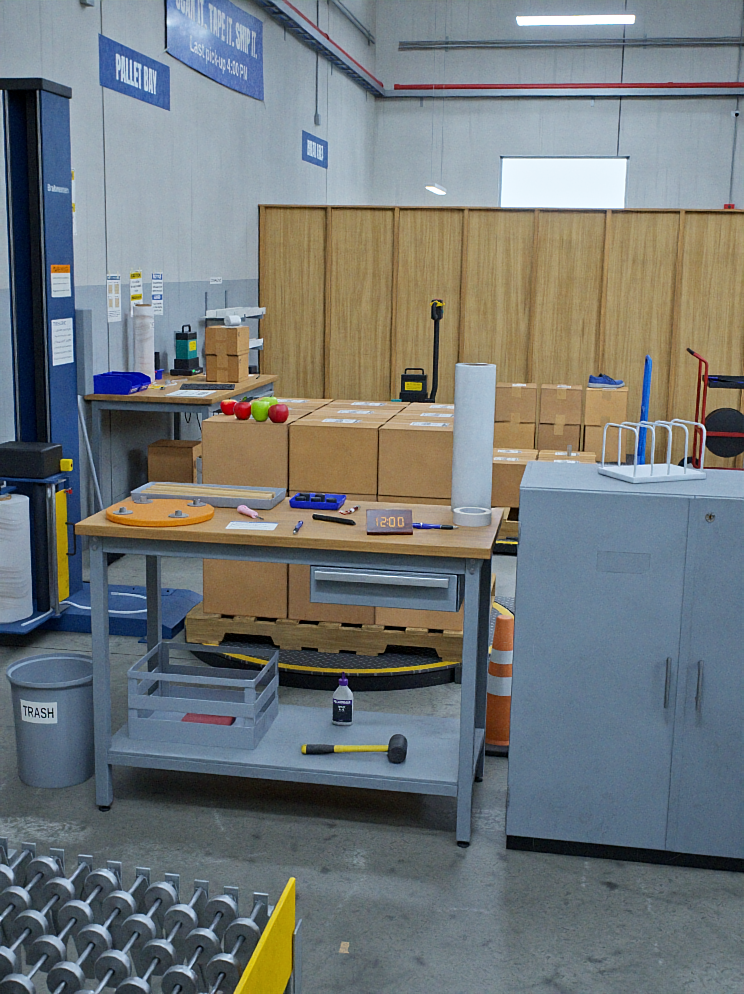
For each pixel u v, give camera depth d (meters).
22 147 5.389
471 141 15.252
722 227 9.664
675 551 3.228
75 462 5.703
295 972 1.698
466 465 3.705
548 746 3.390
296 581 5.005
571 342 10.037
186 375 7.982
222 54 9.029
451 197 15.422
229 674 3.974
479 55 15.047
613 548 3.256
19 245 5.408
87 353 5.677
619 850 3.452
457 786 3.484
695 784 3.336
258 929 1.679
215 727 3.692
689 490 3.272
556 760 3.394
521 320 10.076
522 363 10.139
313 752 3.647
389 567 3.399
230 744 3.693
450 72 15.145
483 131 15.205
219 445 4.958
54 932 1.834
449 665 4.874
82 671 4.036
